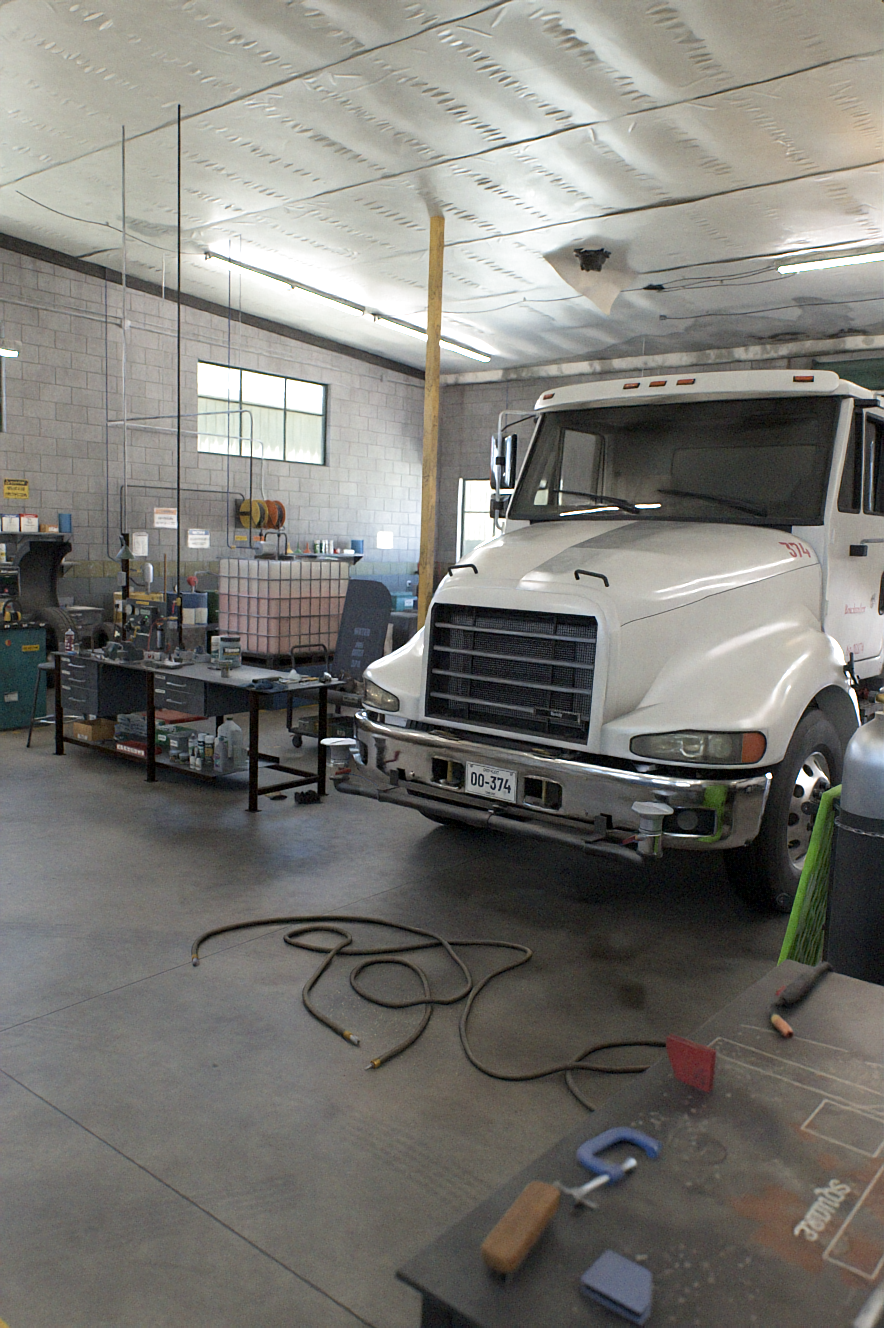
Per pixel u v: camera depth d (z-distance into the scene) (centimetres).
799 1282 136.5
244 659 1103.8
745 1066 192.8
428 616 528.1
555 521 621.2
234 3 621.3
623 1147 165.6
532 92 707.6
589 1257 139.9
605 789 460.2
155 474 1288.0
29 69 726.0
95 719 833.5
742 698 461.3
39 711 929.1
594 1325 127.8
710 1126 172.5
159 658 778.4
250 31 652.9
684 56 645.7
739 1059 195.4
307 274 1170.1
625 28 616.9
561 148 790.1
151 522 1291.1
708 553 501.5
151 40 675.0
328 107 751.8
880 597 605.8
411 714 540.4
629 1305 129.1
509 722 503.4
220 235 1052.5
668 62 652.2
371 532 1603.8
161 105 769.1
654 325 1279.8
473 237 1008.5
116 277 1211.8
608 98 706.1
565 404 626.0
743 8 588.2
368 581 895.2
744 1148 166.5
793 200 860.0
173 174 896.4
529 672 499.4
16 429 1142.3
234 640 756.6
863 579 579.2
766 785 457.3
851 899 336.0
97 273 1192.5
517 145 791.1
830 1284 136.3
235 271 1173.1
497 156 814.7
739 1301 132.7
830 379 540.9
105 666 778.7
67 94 760.3
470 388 1666.4
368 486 1587.3
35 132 832.8
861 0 570.9
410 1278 134.9
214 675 712.9
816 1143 168.6
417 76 696.1
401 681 552.5
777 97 686.4
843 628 561.7
